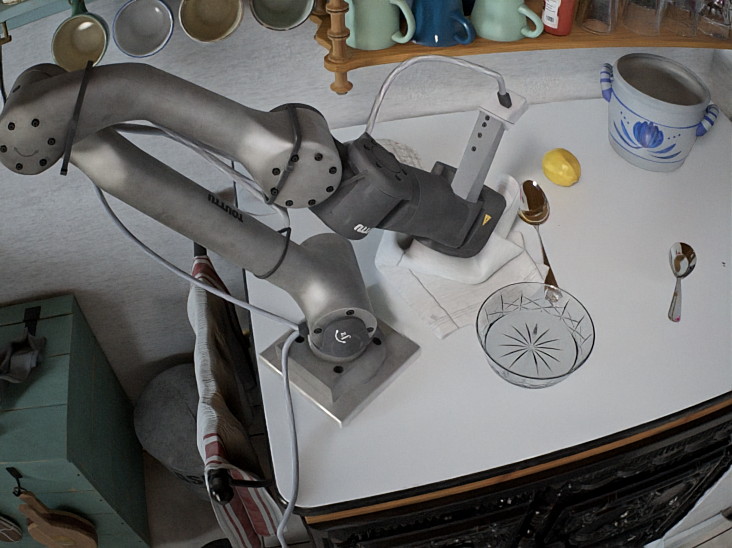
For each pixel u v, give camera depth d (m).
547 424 0.698
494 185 0.972
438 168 0.686
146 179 0.503
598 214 0.927
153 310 1.297
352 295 0.634
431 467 0.668
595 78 1.121
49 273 1.157
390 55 0.805
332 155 0.515
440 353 0.768
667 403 0.705
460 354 0.766
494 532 0.775
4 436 0.957
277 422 0.708
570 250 0.878
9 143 0.415
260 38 0.936
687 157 1.026
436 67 1.044
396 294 0.831
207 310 0.925
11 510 1.077
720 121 1.110
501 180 0.807
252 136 0.498
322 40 0.841
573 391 0.725
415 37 0.822
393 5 0.780
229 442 0.810
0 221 1.037
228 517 0.861
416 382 0.741
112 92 0.432
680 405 0.702
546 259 0.857
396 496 0.652
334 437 0.695
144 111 0.456
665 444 0.753
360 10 0.774
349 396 0.711
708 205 0.941
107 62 0.894
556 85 1.117
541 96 1.129
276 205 0.596
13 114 0.403
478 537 0.769
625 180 0.980
